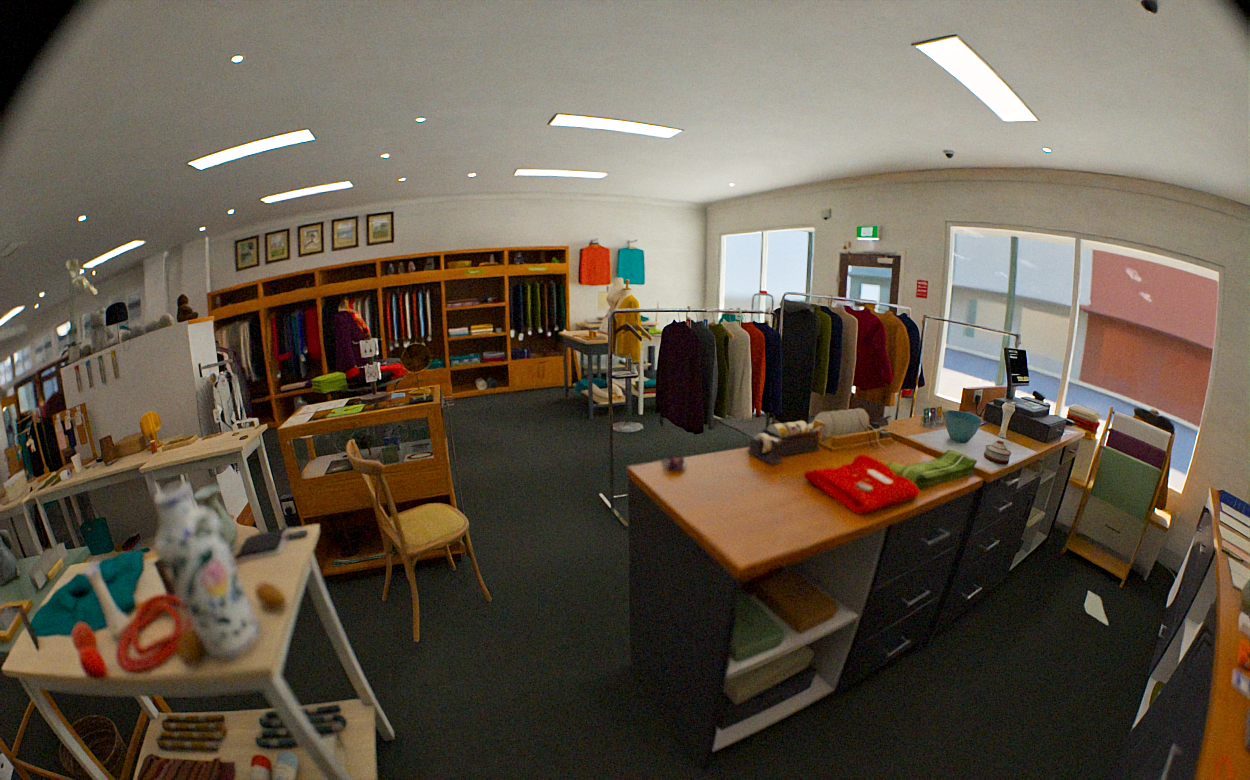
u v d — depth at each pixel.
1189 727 0.430
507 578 2.401
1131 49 0.544
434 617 2.049
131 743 0.693
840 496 1.301
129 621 0.552
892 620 1.549
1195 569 1.170
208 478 2.173
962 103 1.961
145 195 1.755
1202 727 0.358
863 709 1.573
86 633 0.394
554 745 1.449
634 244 7.229
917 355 3.558
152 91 0.692
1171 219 1.556
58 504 2.301
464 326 6.343
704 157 4.442
